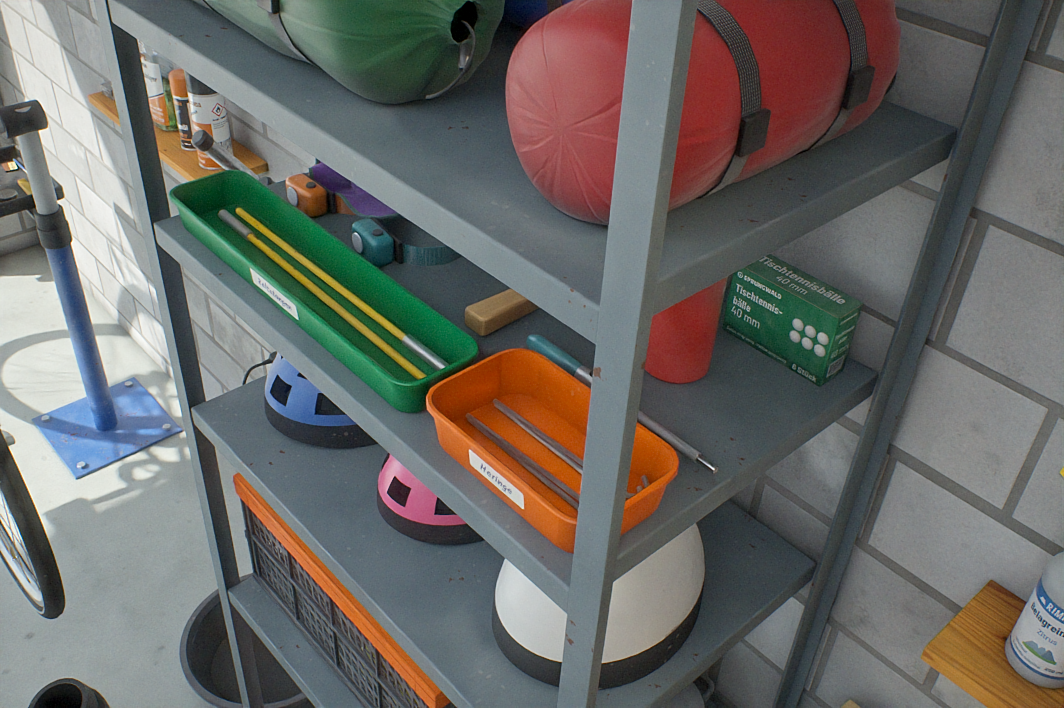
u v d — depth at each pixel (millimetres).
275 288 1037
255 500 1447
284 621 1565
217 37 964
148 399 2920
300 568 1440
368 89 823
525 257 675
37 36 2732
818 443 1152
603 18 628
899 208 960
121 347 3120
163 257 1259
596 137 647
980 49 846
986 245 908
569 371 985
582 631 797
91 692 1818
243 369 2508
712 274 703
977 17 838
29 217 3498
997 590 1029
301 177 1237
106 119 2565
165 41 977
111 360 3068
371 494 1266
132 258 2846
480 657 1081
